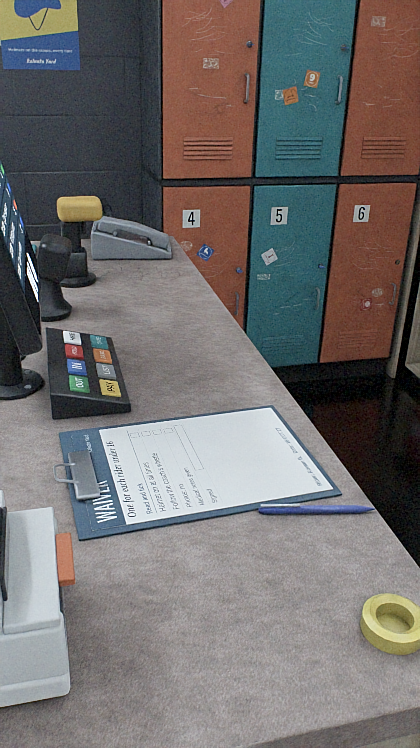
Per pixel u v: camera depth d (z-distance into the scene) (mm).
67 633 606
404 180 2745
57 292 1278
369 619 607
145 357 1145
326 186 2653
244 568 689
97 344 1120
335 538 735
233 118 2445
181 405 996
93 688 555
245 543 724
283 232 2697
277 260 2746
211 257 2670
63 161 2791
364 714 540
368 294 2927
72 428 929
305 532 743
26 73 2609
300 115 2500
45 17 2537
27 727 521
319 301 2882
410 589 668
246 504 780
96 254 1636
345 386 3072
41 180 2804
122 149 2828
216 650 594
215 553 708
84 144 2782
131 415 966
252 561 699
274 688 560
